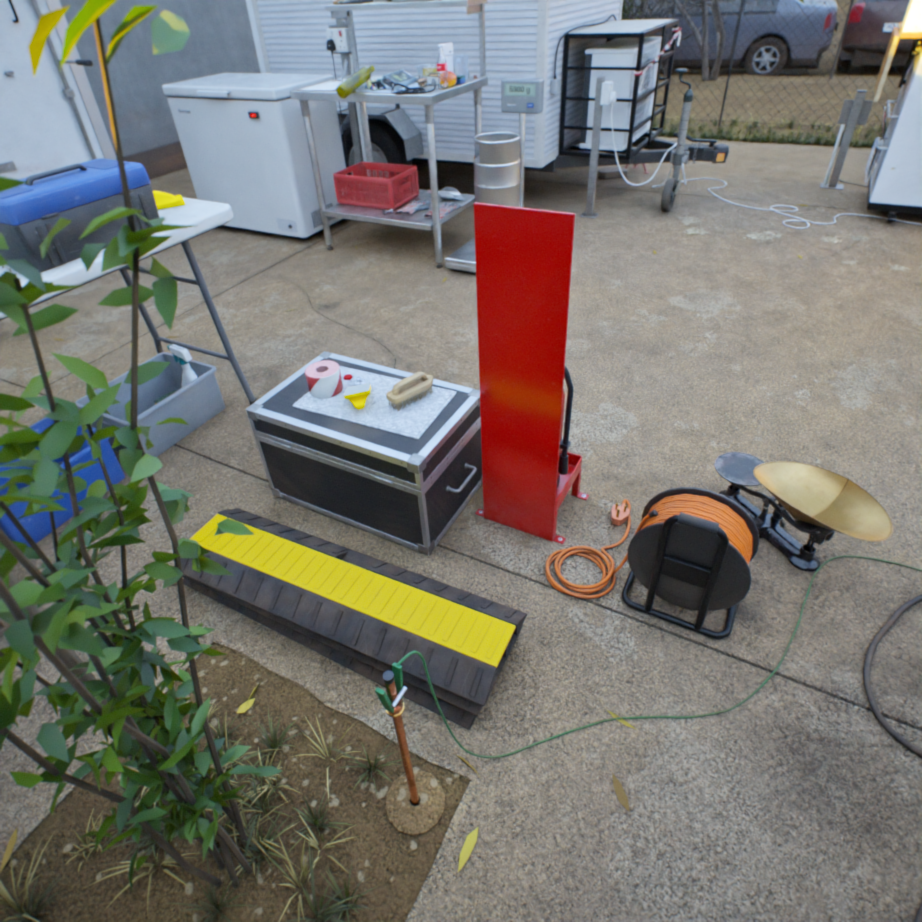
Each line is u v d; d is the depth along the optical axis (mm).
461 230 3846
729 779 1212
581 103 4067
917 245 3293
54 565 649
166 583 660
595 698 1359
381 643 1364
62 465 1833
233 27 5619
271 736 1304
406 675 1364
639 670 1407
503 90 3148
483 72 3191
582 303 2938
